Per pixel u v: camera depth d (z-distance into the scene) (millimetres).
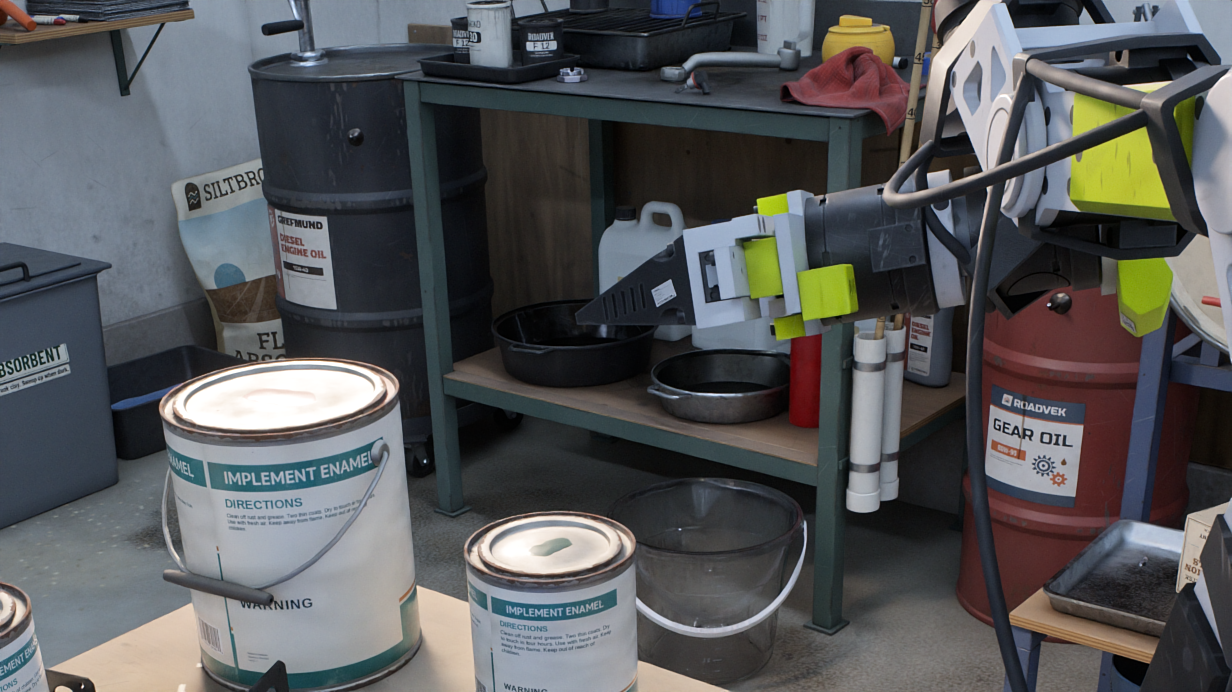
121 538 3229
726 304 645
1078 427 2487
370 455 1037
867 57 2477
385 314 3282
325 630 1065
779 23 2908
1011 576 2656
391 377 1091
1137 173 486
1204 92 450
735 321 645
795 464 2643
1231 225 419
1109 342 2417
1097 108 513
